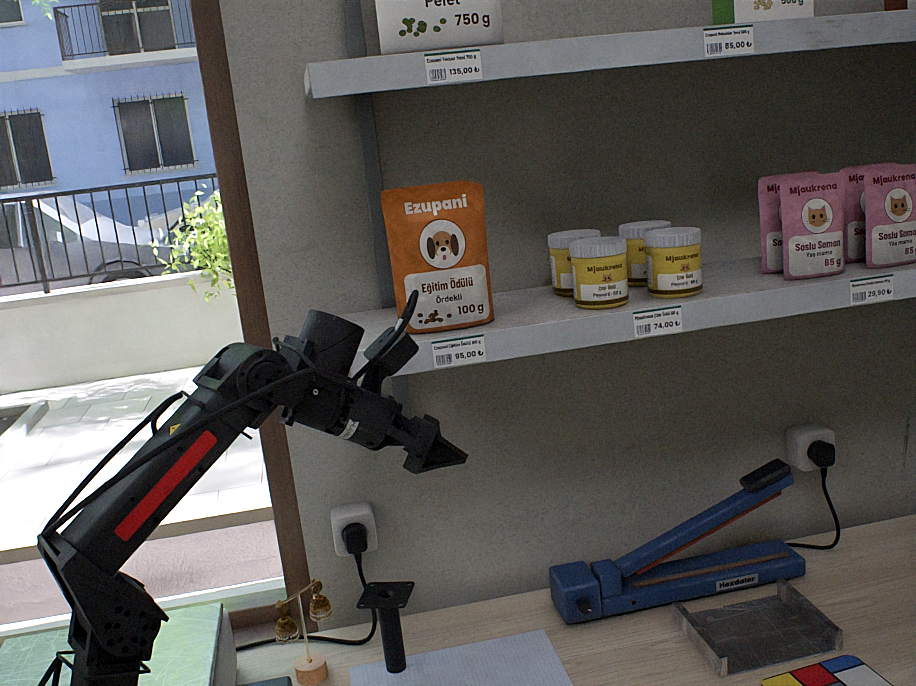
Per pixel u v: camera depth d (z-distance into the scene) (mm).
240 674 1323
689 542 1378
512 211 1368
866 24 1129
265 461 1554
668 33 1085
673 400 1483
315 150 1296
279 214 1306
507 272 1386
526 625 1374
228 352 886
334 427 932
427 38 1063
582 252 1160
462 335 1117
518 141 1347
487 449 1441
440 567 1469
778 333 1493
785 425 1532
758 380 1504
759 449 1532
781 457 1543
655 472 1505
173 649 1194
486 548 1477
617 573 1354
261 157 1284
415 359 1113
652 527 1525
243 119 1269
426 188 1117
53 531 789
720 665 1190
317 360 911
